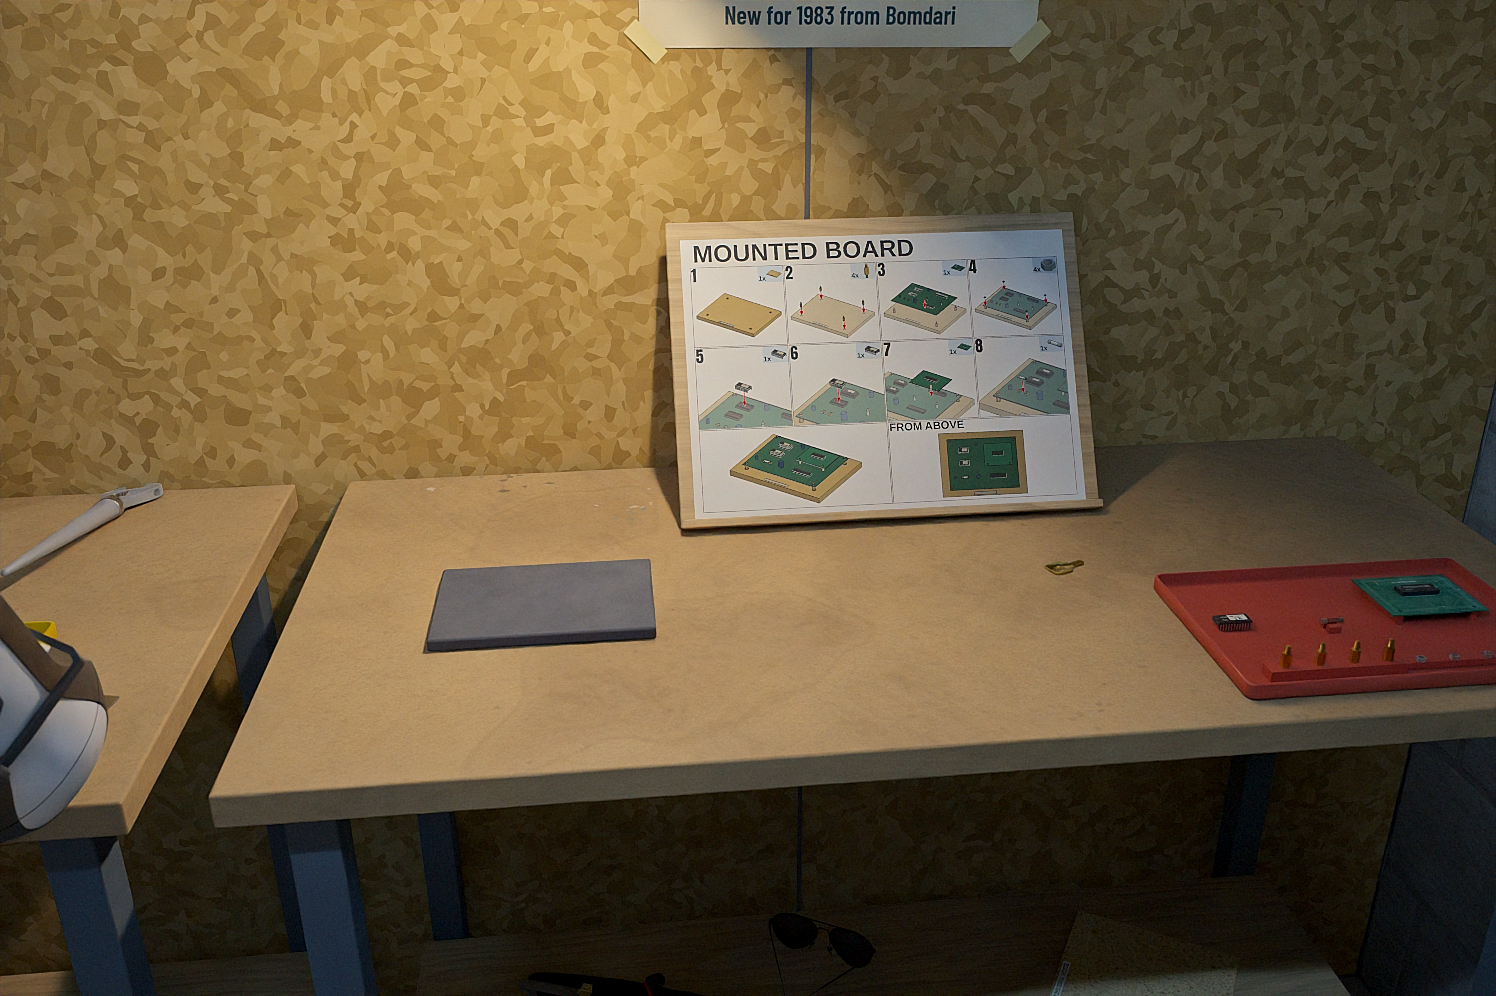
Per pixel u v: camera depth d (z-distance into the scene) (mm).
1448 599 1167
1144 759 1015
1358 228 1497
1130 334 1518
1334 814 1846
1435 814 1763
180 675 1090
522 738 1001
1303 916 1918
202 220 1353
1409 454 1625
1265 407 1576
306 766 969
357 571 1267
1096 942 1625
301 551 1512
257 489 1456
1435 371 1582
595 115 1355
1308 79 1422
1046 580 1240
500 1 1301
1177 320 1518
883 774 994
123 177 1328
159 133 1315
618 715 1030
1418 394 1592
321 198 1357
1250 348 1543
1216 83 1412
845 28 1346
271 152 1334
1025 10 1358
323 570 1269
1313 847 1866
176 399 1425
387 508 1406
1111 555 1289
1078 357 1401
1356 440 1608
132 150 1318
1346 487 1443
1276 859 1868
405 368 1440
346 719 1027
